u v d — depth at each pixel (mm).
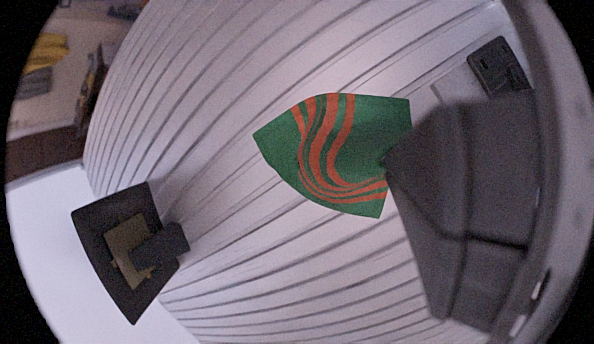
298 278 298
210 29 242
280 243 304
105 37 995
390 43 192
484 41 160
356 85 226
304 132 231
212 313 406
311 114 229
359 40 211
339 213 265
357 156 135
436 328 258
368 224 249
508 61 129
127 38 294
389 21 192
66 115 1205
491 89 147
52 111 955
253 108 253
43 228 247
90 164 453
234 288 348
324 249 287
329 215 273
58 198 344
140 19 273
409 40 185
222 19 234
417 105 202
